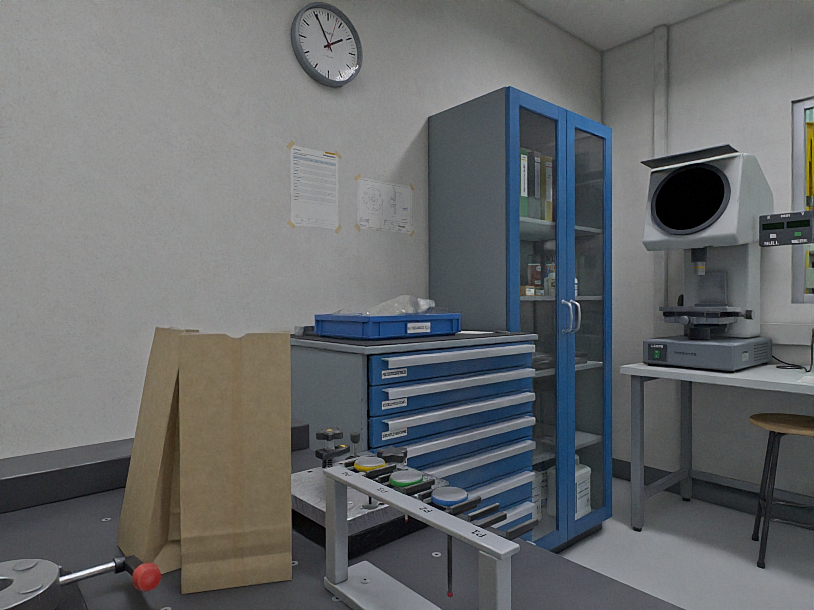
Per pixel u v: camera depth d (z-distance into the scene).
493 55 2.641
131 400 1.570
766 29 2.645
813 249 6.750
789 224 2.260
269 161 1.856
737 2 2.743
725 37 2.788
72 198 1.470
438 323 1.728
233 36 1.769
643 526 2.574
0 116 1.366
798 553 2.295
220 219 1.743
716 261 2.604
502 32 2.686
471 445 1.666
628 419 3.215
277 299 1.878
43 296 1.428
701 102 2.881
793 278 2.589
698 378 2.250
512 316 2.013
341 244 2.054
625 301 3.222
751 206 2.358
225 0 1.751
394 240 2.228
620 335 3.249
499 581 0.400
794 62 2.558
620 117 3.236
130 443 0.994
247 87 1.802
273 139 1.865
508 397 1.754
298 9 1.928
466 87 2.513
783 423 2.192
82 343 1.488
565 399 2.250
